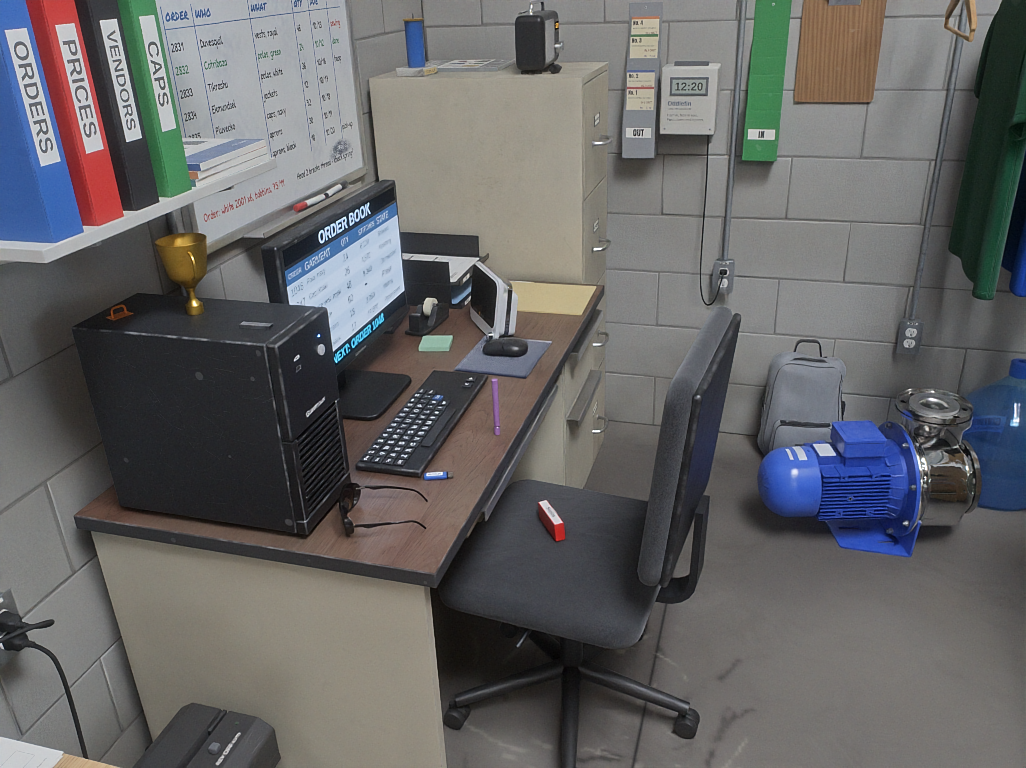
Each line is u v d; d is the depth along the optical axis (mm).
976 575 2484
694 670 2195
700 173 2896
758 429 3232
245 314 1453
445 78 2477
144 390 1444
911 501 2490
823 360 2906
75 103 1155
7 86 1061
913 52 2576
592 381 2593
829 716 2048
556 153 2478
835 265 2899
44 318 1515
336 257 1778
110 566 1643
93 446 1658
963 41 2528
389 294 2044
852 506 2542
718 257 3001
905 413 2488
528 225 2594
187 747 1548
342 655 1565
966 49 2534
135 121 1265
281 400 1370
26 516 1519
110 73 1210
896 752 1949
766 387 3013
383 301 2016
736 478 2988
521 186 2548
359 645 1541
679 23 2721
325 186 2372
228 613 1604
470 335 2280
